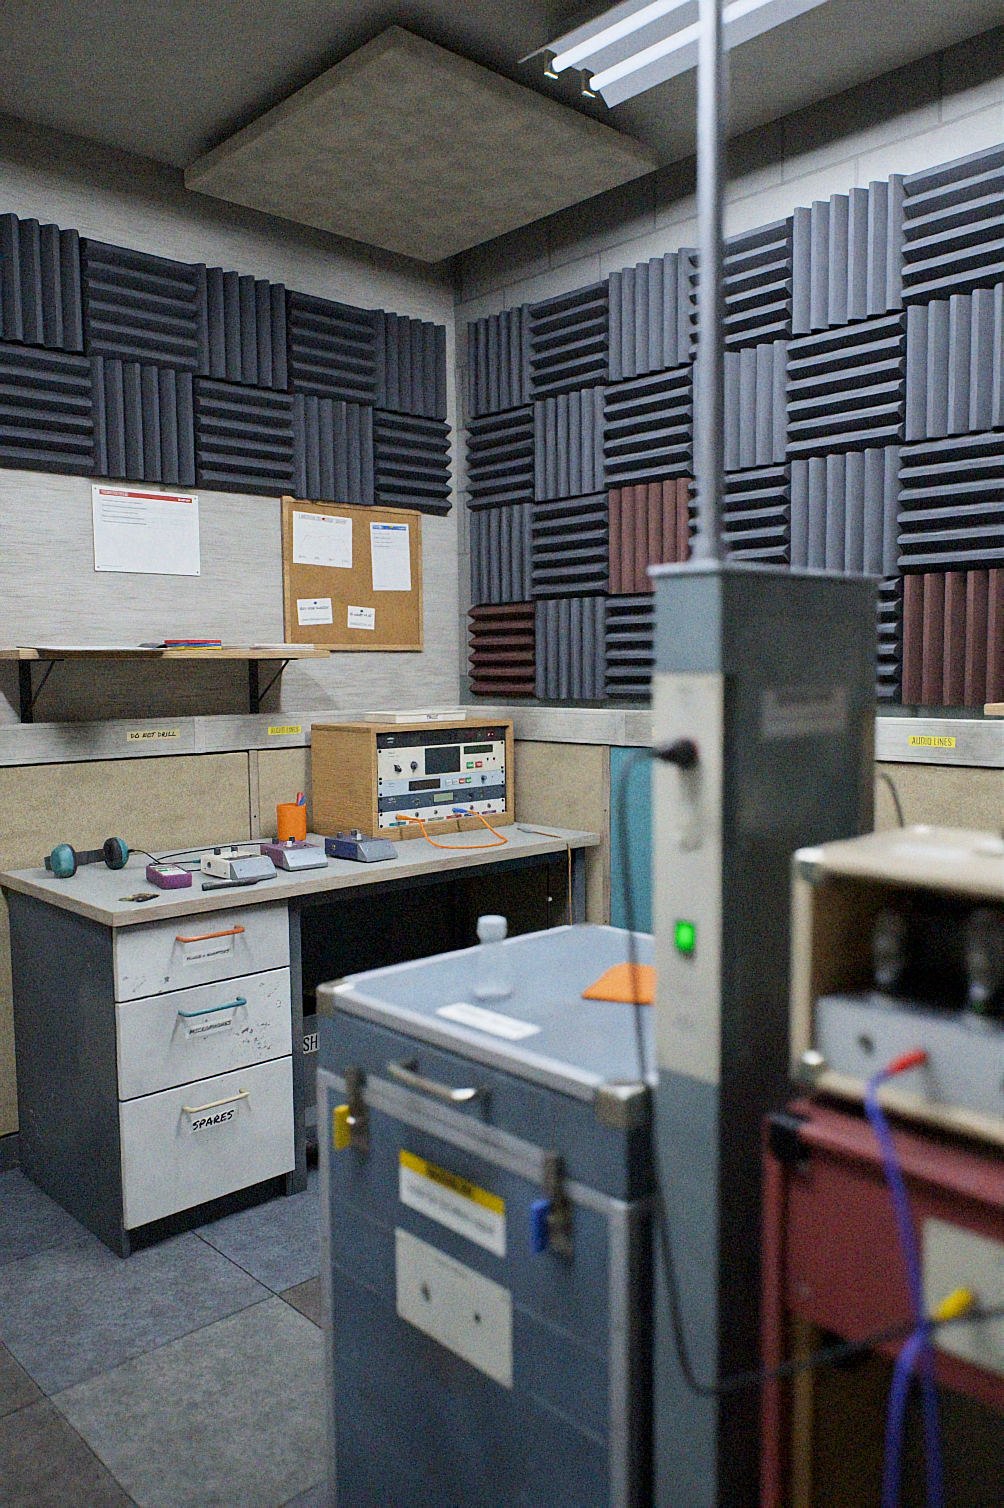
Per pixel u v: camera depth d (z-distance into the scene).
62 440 2.816
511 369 3.469
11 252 2.715
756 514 2.856
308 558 3.366
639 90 2.465
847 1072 1.044
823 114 2.707
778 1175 1.048
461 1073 1.377
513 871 3.612
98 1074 2.416
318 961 3.363
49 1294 2.255
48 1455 1.793
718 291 1.089
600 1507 1.246
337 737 3.222
